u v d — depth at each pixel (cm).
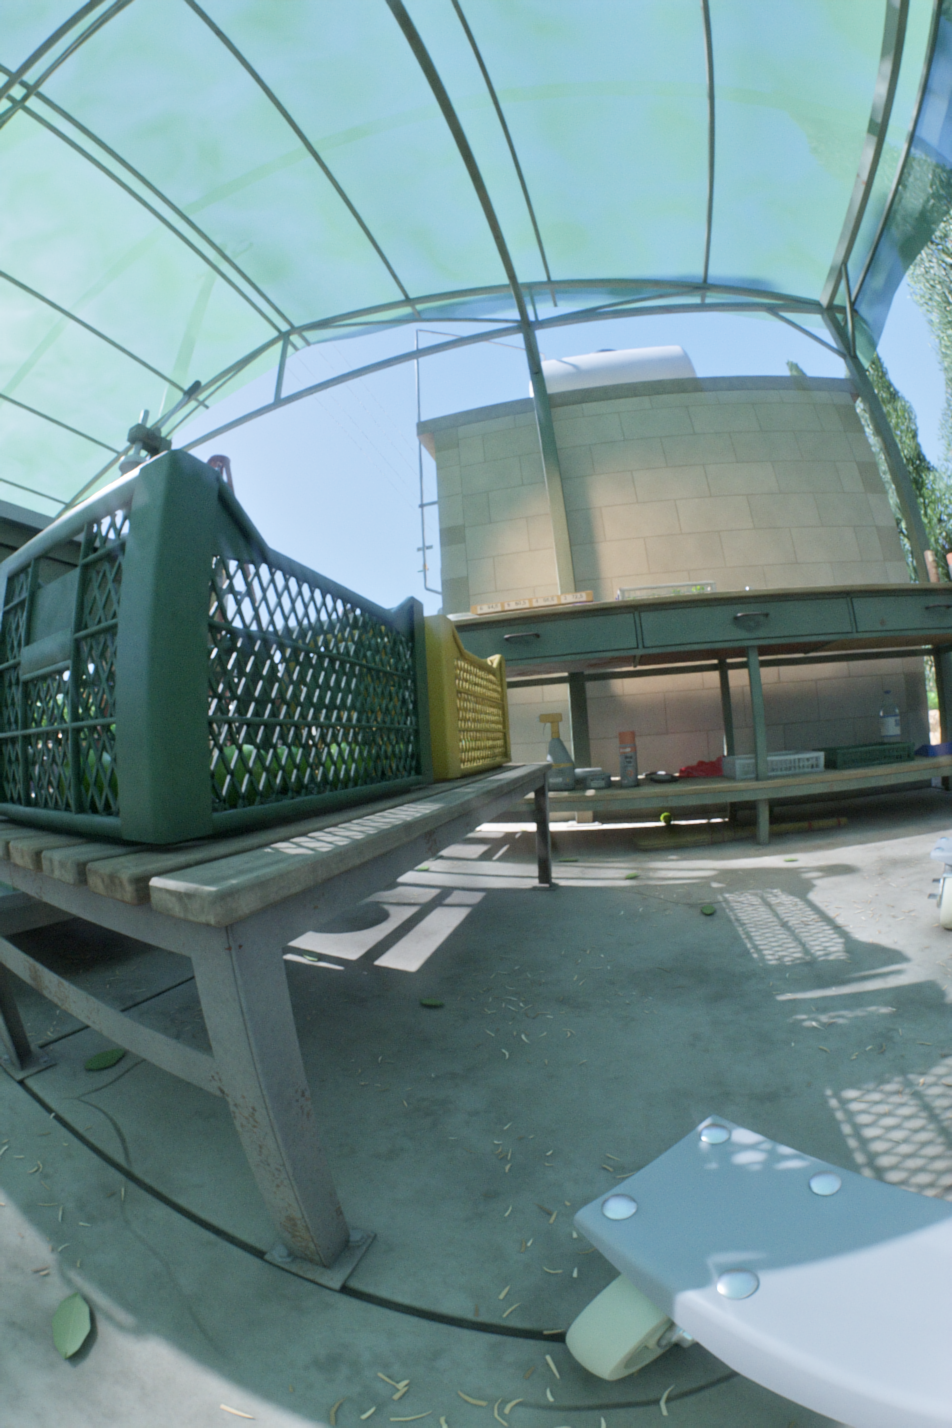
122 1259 16.3
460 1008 68.4
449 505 265.1
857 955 60.1
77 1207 19.8
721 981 65.2
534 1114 42.2
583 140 127.7
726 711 193.7
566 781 178.5
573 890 126.0
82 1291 11.1
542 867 133.9
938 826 115.3
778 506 210.3
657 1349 11.1
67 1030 49.1
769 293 195.3
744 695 215.0
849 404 193.9
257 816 38.1
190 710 32.0
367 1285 19.8
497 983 76.3
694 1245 13.0
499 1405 8.8
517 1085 47.9
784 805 206.3
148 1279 15.3
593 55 73.8
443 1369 12.1
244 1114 22.7
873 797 185.8
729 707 193.3
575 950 87.1
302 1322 15.2
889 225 104.4
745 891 103.9
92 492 396.7
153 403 324.9
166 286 219.6
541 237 205.2
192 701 32.3
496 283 250.8
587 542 241.2
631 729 231.5
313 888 31.1
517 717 248.9
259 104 101.5
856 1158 22.9
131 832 29.2
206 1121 38.1
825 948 66.2
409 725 72.6
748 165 113.7
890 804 163.7
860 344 193.4
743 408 215.2
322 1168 24.5
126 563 30.7
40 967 31.5
